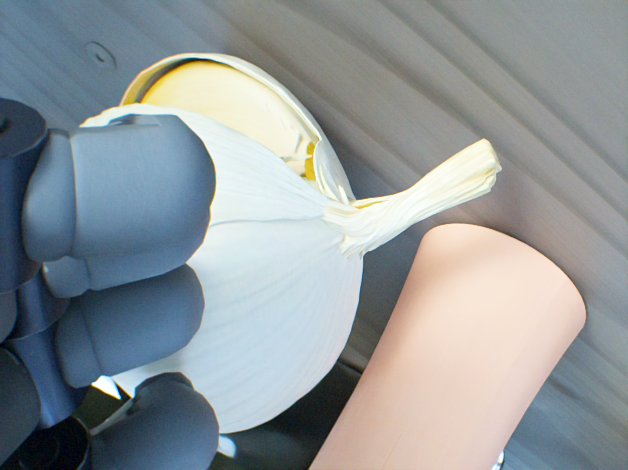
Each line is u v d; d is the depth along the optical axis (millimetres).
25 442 110
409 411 152
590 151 139
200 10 154
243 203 127
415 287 168
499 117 142
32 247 71
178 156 76
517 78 133
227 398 134
